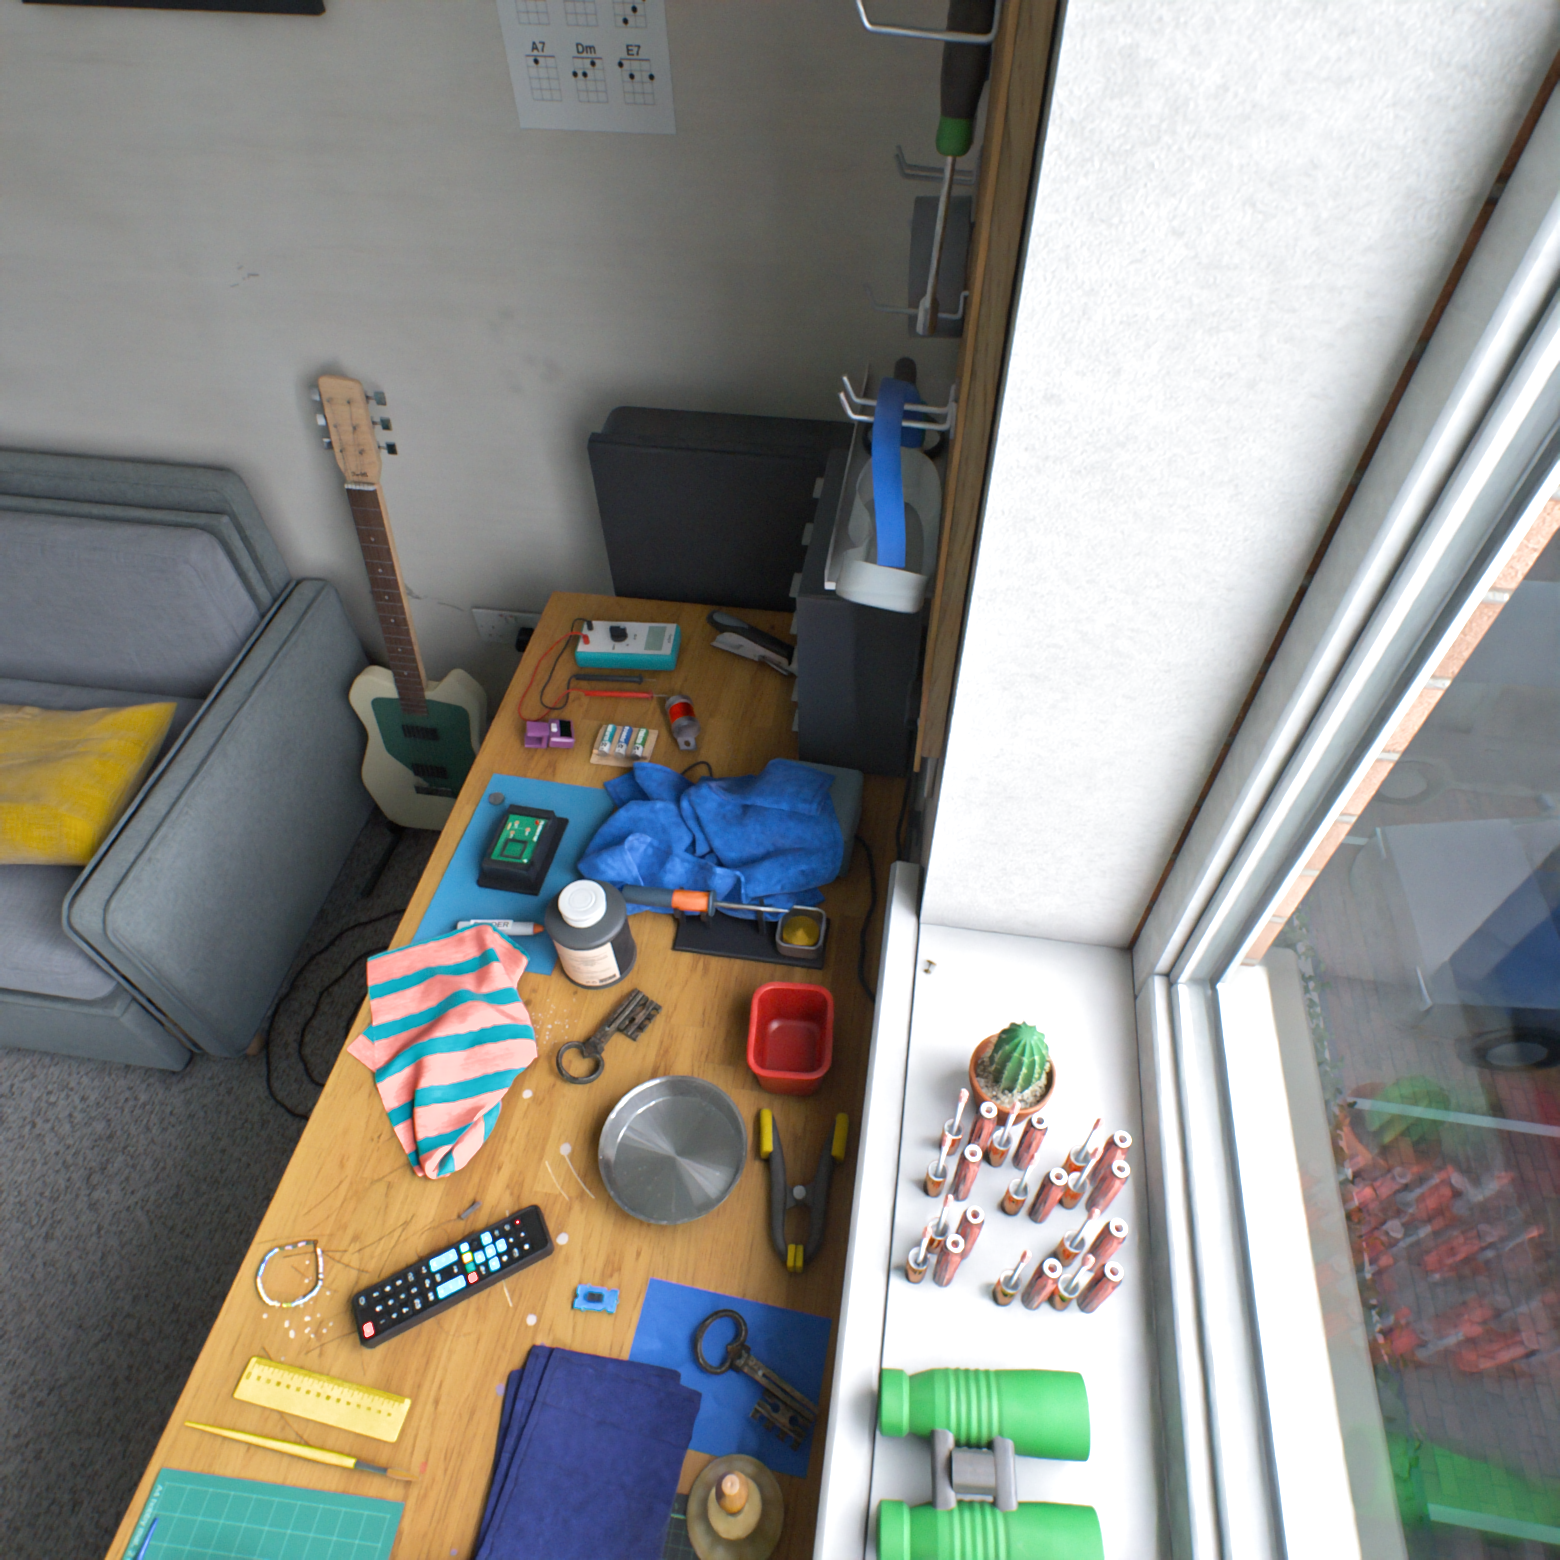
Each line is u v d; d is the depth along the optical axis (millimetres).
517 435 1722
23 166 1504
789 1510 873
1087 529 638
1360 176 472
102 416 1832
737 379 1580
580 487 1784
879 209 1360
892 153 1307
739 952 1205
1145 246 508
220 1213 1793
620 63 1278
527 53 1286
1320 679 630
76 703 1976
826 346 1517
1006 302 599
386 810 2153
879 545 740
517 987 1191
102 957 1657
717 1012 1166
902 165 1020
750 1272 992
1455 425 497
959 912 992
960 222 875
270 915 1920
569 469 1759
